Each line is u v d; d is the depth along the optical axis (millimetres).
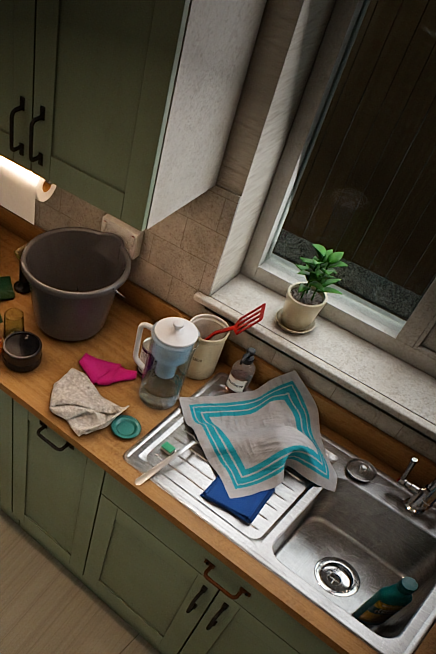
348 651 1433
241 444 1721
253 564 1566
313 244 1640
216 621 1827
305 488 1701
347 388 1688
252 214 1747
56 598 2494
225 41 1301
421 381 1674
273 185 1707
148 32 1236
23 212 1926
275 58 1376
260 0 1300
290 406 1817
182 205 1596
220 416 1850
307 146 1607
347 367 1707
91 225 2079
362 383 1675
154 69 1264
